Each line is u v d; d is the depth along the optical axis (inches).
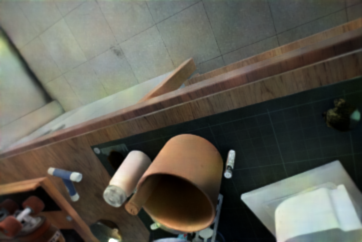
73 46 57.80
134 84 57.83
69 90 66.13
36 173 24.65
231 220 18.20
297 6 38.90
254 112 12.85
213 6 43.05
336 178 12.83
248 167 14.95
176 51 49.91
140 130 16.47
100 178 21.21
